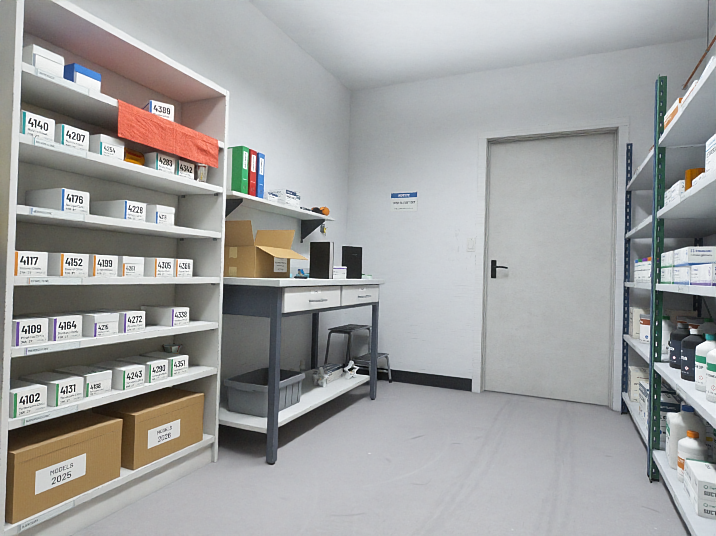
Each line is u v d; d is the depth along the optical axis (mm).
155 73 2000
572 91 3469
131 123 1747
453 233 3815
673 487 1755
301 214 3180
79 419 1746
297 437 2584
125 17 2070
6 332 1372
